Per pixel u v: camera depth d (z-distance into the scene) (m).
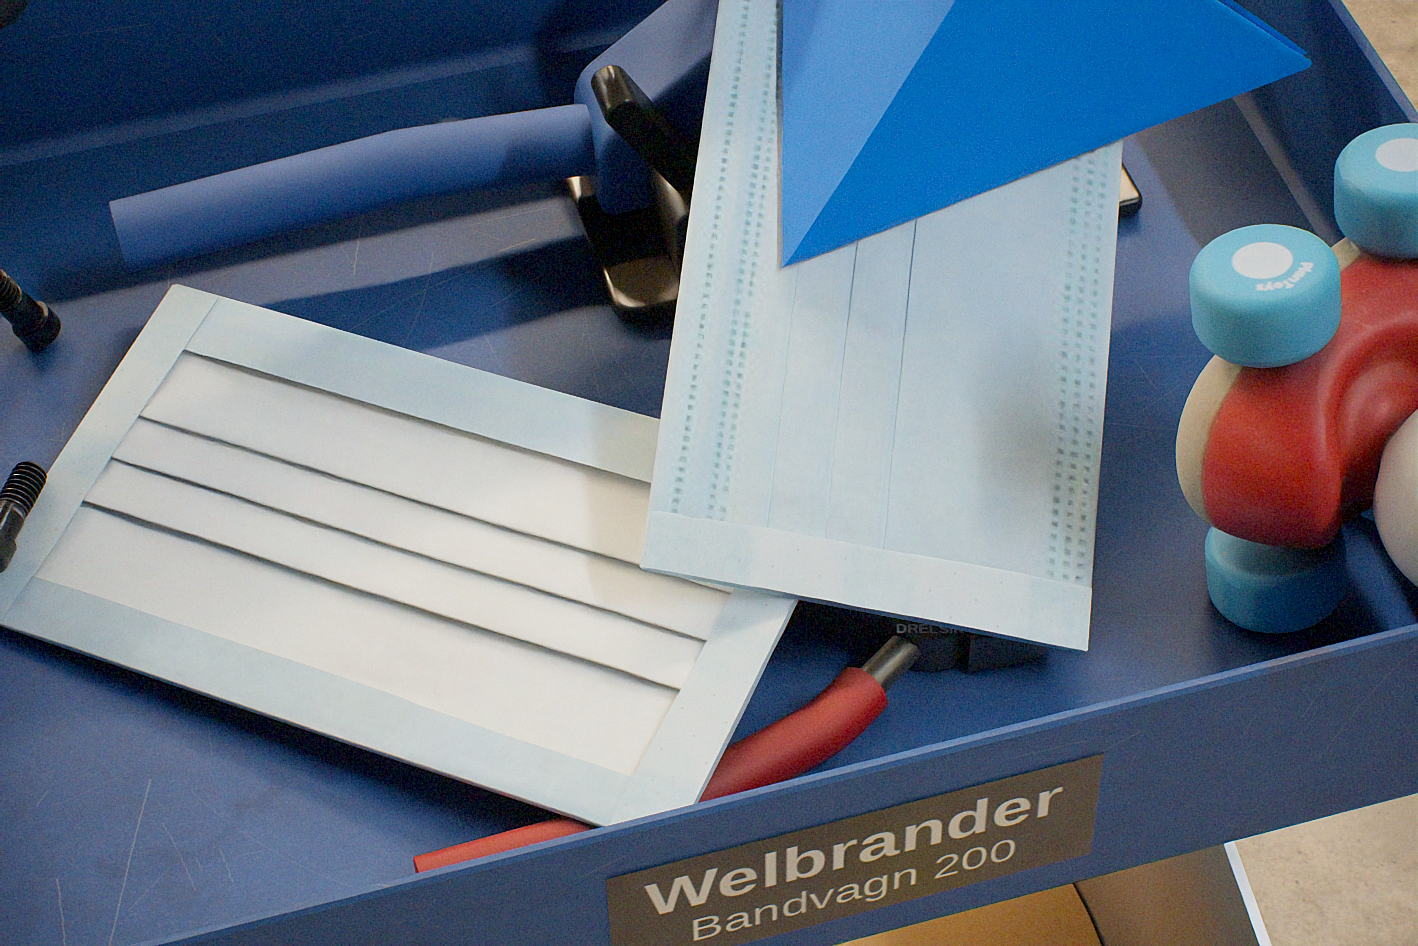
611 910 0.578
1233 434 0.618
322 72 0.783
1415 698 0.607
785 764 0.630
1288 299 0.599
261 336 0.702
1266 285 0.603
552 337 0.727
